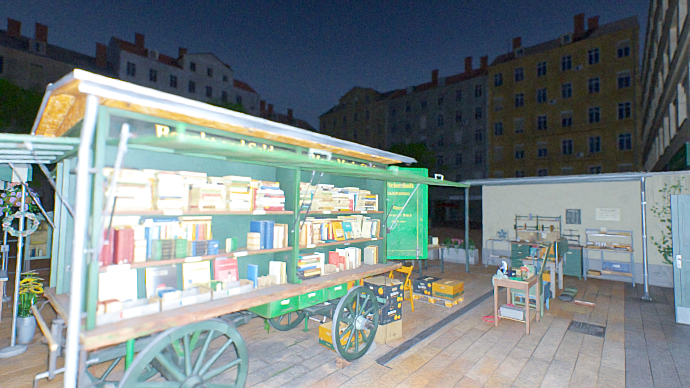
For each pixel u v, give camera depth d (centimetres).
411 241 450.8
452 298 579.9
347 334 400.9
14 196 425.7
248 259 299.7
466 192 921.6
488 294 677.6
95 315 186.6
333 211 346.0
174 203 226.7
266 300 257.7
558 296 646.3
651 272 798.6
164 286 240.5
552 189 943.0
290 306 276.5
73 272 165.3
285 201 312.8
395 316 435.9
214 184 266.6
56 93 213.5
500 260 1025.8
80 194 167.4
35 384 210.4
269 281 289.7
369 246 425.7
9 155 238.4
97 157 188.6
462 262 1061.8
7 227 382.2
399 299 441.7
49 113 260.9
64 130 268.2
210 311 222.8
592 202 880.8
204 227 258.8
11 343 388.1
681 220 527.2
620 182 844.9
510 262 1006.4
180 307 227.4
